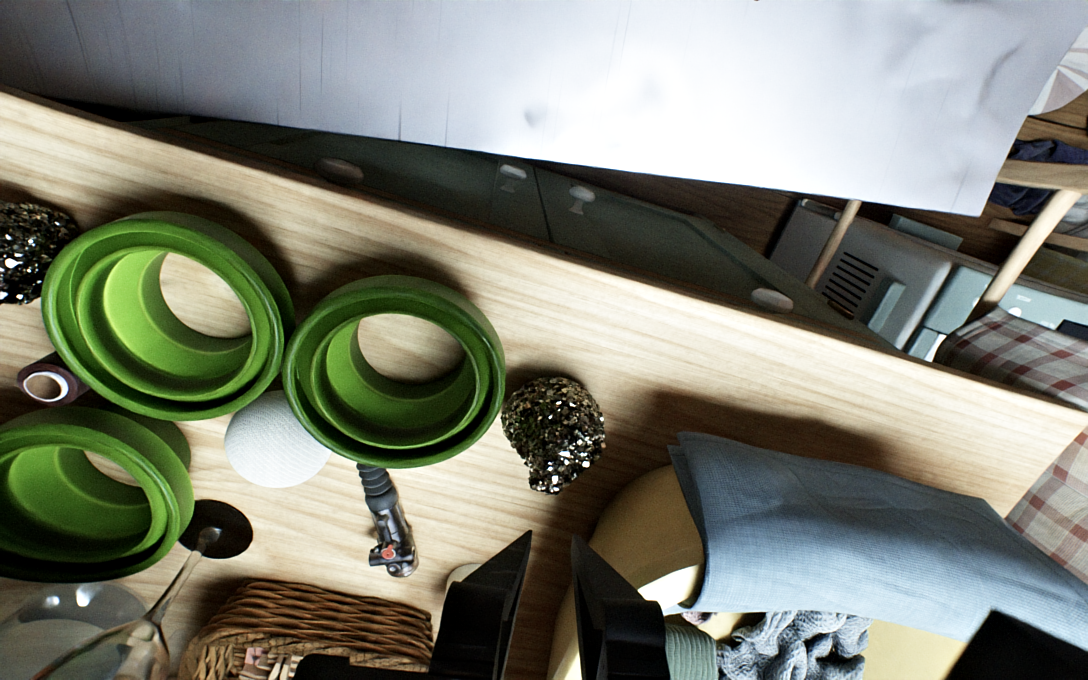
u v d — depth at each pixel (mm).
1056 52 442
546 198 821
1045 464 461
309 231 365
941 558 303
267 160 525
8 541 369
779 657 491
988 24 432
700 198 1255
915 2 423
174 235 296
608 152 454
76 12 404
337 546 461
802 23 425
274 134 637
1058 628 301
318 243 368
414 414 379
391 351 399
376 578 475
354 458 352
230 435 363
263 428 358
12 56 414
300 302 382
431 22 415
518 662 519
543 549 471
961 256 892
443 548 466
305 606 451
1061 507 461
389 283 318
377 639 439
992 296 579
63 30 408
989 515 361
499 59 426
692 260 773
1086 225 1244
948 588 295
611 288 388
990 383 440
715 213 1269
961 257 891
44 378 342
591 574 234
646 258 651
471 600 199
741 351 411
